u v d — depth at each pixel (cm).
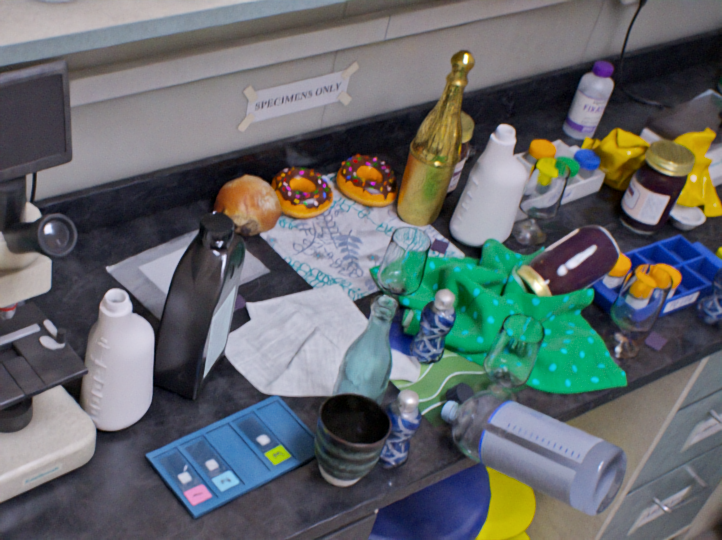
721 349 161.2
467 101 187.8
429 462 134.7
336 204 171.6
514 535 197.9
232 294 134.7
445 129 158.2
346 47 163.1
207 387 139.4
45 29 112.6
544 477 124.7
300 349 143.6
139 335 124.5
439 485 164.8
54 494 124.3
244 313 150.5
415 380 144.2
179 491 125.9
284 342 145.8
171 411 135.7
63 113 101.6
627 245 173.3
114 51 143.0
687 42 213.7
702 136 181.6
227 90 158.4
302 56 159.4
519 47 189.0
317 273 158.6
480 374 147.2
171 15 118.1
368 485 130.9
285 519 125.7
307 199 165.0
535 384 146.6
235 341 146.0
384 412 127.0
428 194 164.9
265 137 169.2
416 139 161.8
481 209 162.5
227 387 139.8
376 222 169.4
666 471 198.2
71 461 124.5
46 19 114.1
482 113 192.5
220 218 128.4
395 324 152.5
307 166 176.2
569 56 198.8
